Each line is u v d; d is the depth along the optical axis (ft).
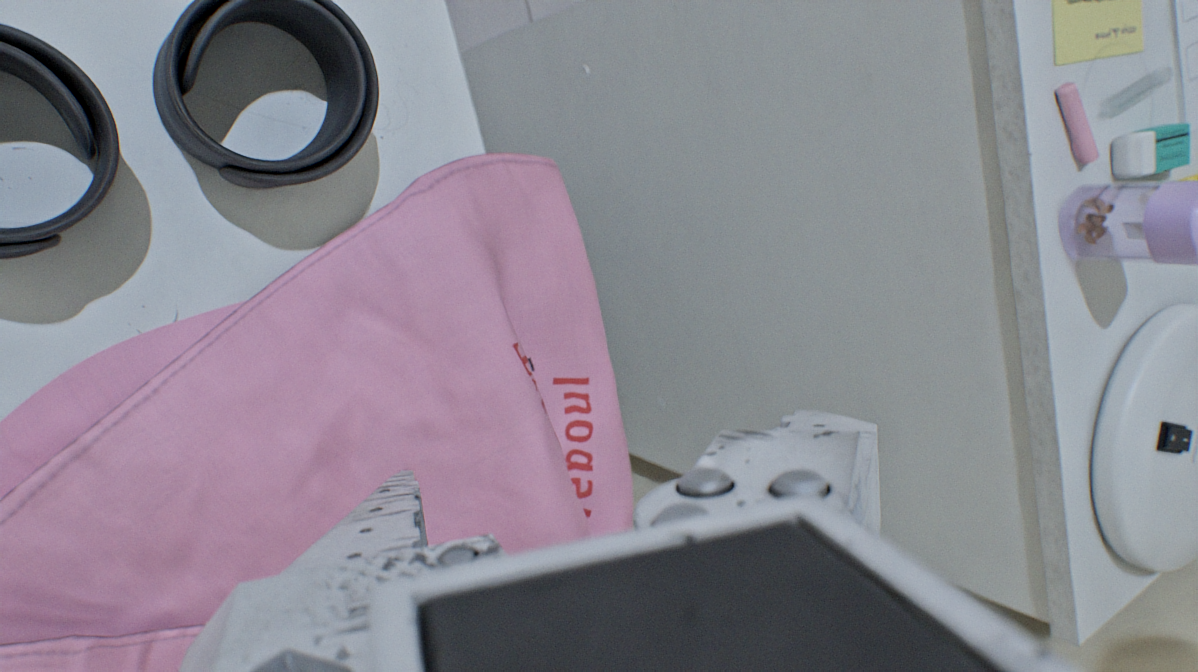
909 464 1.782
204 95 0.737
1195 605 1.743
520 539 0.872
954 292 1.549
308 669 0.250
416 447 0.840
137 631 0.731
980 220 1.457
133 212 0.719
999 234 1.436
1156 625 1.716
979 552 1.704
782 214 1.847
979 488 1.650
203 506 0.721
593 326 0.969
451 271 0.814
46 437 0.701
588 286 0.969
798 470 0.305
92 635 0.671
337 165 0.702
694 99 1.958
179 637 0.736
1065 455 1.473
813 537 0.178
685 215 2.130
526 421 0.840
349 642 0.253
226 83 0.745
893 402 1.761
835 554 0.170
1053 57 1.338
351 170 0.807
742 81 1.813
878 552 0.169
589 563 0.177
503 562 0.181
